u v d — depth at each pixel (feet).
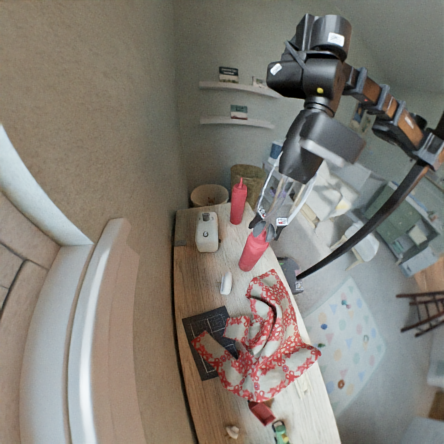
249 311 0.856
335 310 1.884
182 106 2.398
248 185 3.463
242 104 2.639
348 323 1.497
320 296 2.296
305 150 0.364
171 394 0.244
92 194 0.304
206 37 1.033
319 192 3.338
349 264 2.828
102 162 0.348
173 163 1.979
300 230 4.074
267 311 0.716
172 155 1.906
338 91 0.178
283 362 0.440
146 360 0.290
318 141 0.197
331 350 1.168
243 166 4.135
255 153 4.000
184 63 1.500
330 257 1.454
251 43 1.210
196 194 4.208
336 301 2.056
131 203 0.617
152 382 0.219
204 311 0.853
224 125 3.080
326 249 3.400
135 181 0.675
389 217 2.729
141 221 0.731
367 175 2.571
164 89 1.114
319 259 3.147
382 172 3.244
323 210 3.272
